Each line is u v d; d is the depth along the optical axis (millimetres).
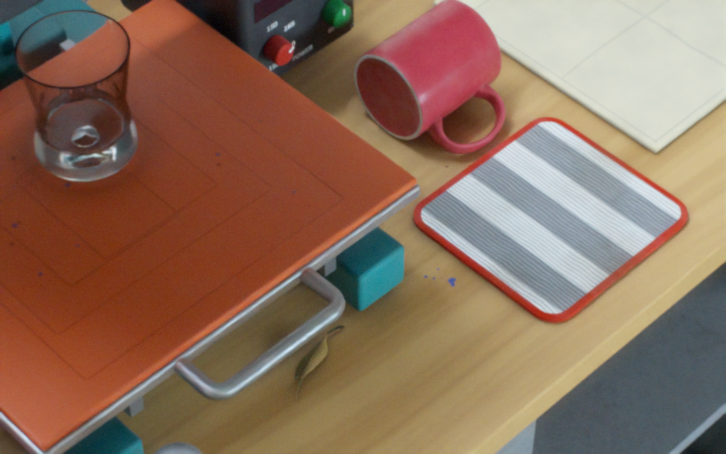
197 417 1397
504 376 1423
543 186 1551
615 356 1894
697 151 1584
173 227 1389
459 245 1507
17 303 1339
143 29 1535
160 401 1407
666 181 1561
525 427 1422
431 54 1549
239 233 1385
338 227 1389
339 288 1450
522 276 1485
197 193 1412
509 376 1423
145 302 1340
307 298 1475
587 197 1543
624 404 1854
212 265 1364
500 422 1394
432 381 1420
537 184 1552
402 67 1536
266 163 1433
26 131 1456
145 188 1415
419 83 1537
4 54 1548
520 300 1468
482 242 1509
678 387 1868
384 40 1573
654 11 1695
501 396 1411
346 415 1398
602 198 1542
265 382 1419
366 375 1424
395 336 1449
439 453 1375
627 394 1862
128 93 1485
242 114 1469
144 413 1399
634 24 1683
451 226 1521
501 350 1440
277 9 1539
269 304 1471
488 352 1439
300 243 1378
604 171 1562
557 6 1699
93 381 1292
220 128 1459
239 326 1456
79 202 1405
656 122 1599
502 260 1496
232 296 1344
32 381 1292
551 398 1428
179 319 1330
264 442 1382
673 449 1818
